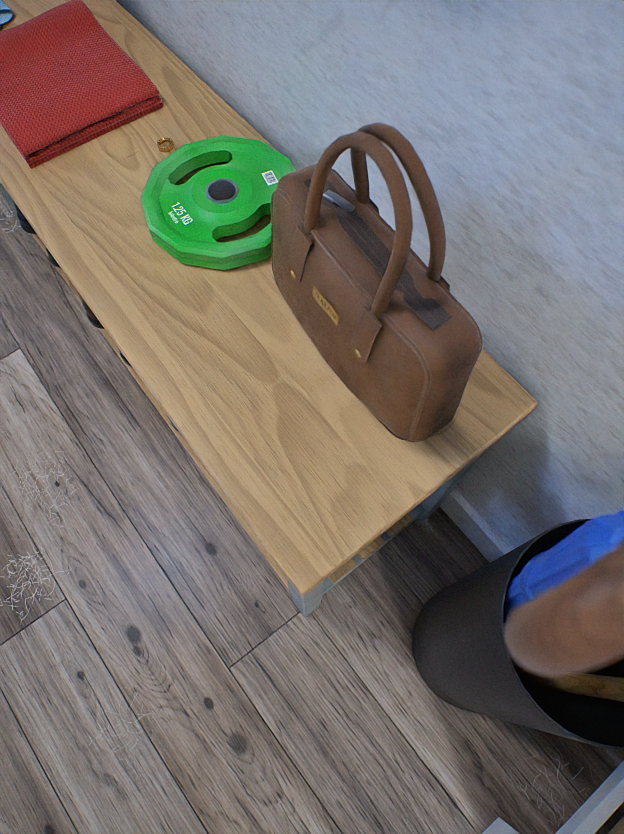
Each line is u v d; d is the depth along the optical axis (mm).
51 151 723
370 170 635
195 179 678
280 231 527
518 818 835
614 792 695
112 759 865
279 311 637
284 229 516
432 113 505
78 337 1173
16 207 1125
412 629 948
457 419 585
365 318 463
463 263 597
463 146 499
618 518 307
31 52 779
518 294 555
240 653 931
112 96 742
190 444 575
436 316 440
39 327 1183
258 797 846
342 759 869
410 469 563
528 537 845
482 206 524
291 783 855
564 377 569
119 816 833
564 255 477
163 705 898
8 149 741
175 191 676
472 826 835
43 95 741
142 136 750
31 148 707
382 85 536
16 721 884
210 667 922
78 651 929
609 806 689
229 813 837
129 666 921
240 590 972
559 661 159
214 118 764
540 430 659
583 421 584
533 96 411
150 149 740
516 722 608
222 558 994
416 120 528
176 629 945
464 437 577
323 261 483
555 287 508
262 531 537
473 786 853
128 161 731
